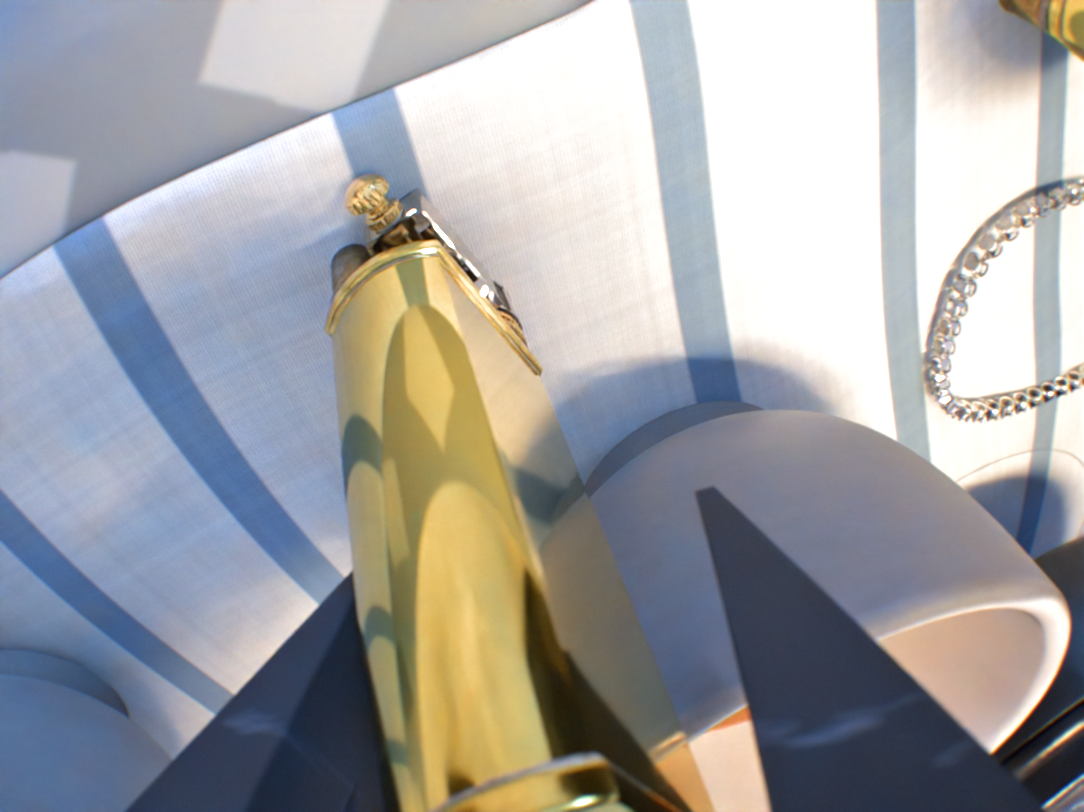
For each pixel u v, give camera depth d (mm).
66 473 117
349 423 80
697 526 103
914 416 155
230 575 137
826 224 124
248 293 108
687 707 88
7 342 102
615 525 112
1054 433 173
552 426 93
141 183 97
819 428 113
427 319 84
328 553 140
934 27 107
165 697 153
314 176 101
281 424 122
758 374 139
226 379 115
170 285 104
